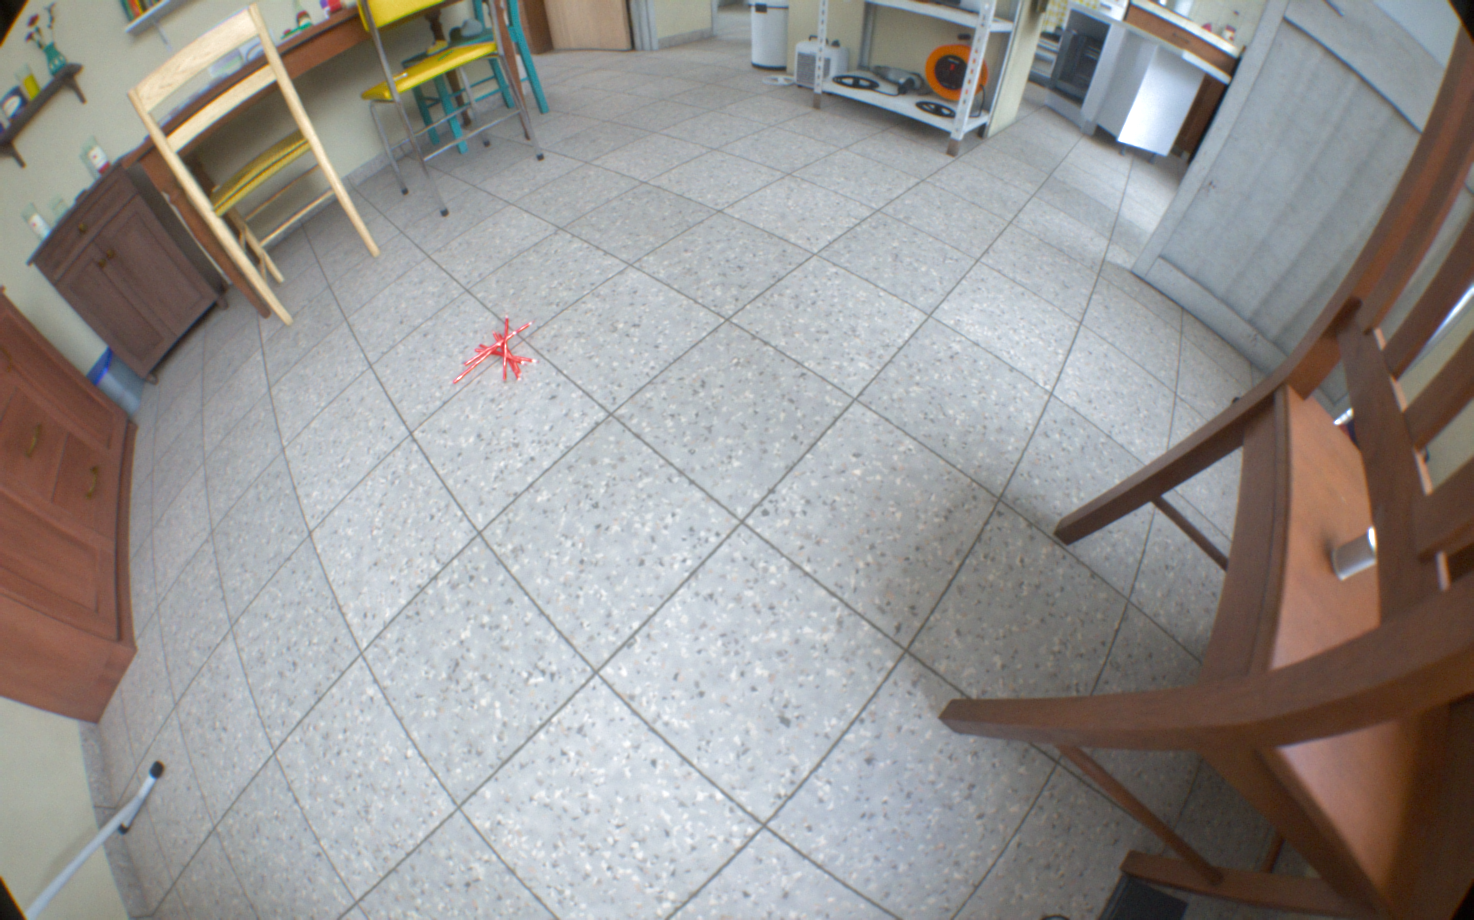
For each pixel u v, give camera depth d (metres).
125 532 0.634
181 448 0.796
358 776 0.474
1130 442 0.748
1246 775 0.152
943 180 1.235
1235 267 0.776
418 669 0.570
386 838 0.431
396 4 0.663
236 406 0.859
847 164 1.263
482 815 0.471
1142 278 1.038
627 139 1.401
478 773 0.501
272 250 1.324
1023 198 1.215
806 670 0.582
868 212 1.111
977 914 0.390
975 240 1.063
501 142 1.511
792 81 1.757
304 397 0.852
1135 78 1.275
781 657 0.591
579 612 0.623
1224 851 0.343
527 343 0.887
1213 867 0.232
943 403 0.794
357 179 1.512
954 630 0.598
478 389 0.831
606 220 1.109
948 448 0.747
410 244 1.145
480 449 0.762
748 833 0.475
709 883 0.440
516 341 0.892
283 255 1.272
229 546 0.653
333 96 1.168
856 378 0.822
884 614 0.616
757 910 0.420
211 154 0.869
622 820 0.482
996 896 0.400
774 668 0.584
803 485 0.718
